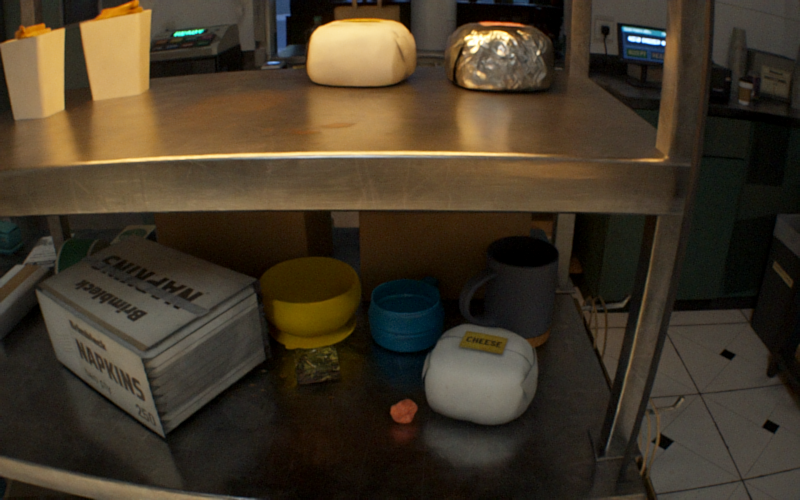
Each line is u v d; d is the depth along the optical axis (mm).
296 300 806
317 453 571
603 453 558
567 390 655
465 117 514
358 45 603
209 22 2474
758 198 2192
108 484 517
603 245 2298
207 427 597
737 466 1629
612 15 2438
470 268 812
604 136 471
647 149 444
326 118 512
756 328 2274
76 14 3902
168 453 558
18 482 1081
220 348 618
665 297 484
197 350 588
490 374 586
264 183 432
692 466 1660
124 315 581
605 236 2271
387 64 614
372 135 462
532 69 596
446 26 2585
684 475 1630
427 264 807
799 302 1859
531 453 570
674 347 2239
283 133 471
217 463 551
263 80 686
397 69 623
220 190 434
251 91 630
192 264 683
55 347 666
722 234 2243
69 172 427
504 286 693
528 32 596
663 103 429
